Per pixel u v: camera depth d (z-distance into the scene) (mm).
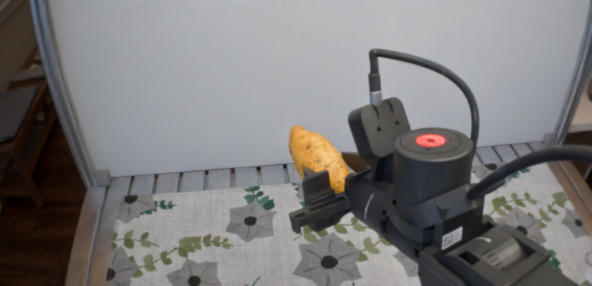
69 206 2000
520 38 777
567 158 174
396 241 360
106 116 767
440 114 880
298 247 740
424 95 842
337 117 849
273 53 740
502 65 817
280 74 769
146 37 681
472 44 777
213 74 749
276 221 785
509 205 813
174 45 700
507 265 272
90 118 764
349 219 791
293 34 721
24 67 2302
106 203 807
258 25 701
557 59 821
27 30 2403
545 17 748
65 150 2348
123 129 793
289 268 706
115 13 641
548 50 803
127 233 750
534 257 263
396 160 324
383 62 781
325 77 786
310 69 771
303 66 765
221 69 745
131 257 708
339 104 829
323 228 425
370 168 417
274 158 895
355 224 782
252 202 821
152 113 781
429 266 305
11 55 2171
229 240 749
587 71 815
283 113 825
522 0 720
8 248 1727
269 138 859
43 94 2070
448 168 297
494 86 850
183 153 853
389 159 380
